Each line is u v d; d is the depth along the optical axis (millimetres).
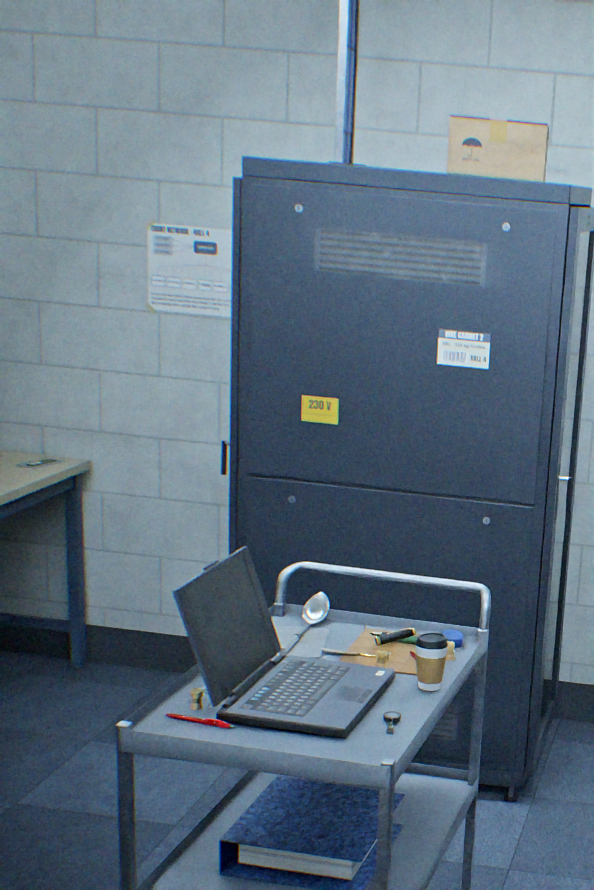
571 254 3757
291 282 3851
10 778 4112
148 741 2295
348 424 3954
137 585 5015
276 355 3916
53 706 4677
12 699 4703
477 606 4075
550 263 3763
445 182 3732
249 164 3771
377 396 3921
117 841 3797
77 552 4903
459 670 2798
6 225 4676
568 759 4643
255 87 4460
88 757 4308
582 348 4346
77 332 4761
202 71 4462
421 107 4426
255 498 4048
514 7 4309
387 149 4475
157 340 4740
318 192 3771
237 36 4419
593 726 4953
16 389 4844
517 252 3764
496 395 3885
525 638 4092
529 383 3866
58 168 4601
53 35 4476
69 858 3679
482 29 4338
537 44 4334
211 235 4614
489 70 4372
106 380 4801
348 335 3878
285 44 4411
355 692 2563
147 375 4780
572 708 4979
